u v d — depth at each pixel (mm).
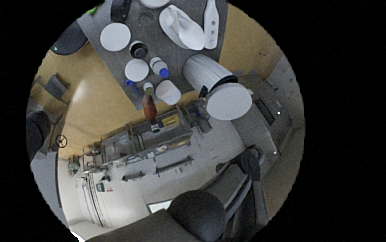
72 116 1094
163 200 1758
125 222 1501
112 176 2202
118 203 1808
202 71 303
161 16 141
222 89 232
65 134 1306
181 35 222
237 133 2094
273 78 1726
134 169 2216
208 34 219
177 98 465
